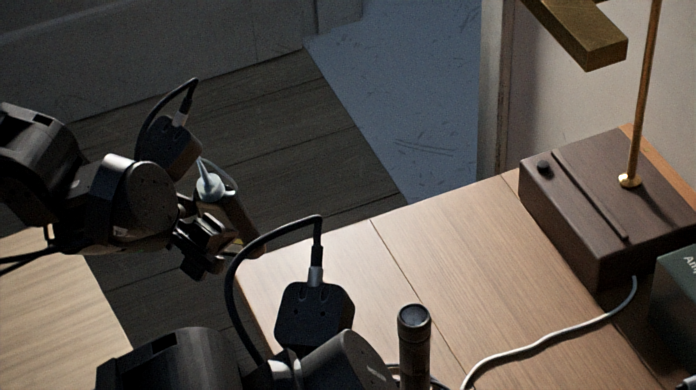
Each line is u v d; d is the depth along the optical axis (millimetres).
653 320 1307
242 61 2799
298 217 2481
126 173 1088
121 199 1080
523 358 1296
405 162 2582
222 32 2727
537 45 1738
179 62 2726
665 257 1258
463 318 1337
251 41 2776
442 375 1284
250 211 2498
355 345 790
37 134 1097
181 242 1202
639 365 1285
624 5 1490
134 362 760
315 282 875
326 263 1400
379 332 1327
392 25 2915
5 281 1526
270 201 2516
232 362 766
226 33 2733
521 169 1428
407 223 1440
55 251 1092
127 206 1078
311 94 2749
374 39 2880
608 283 1347
